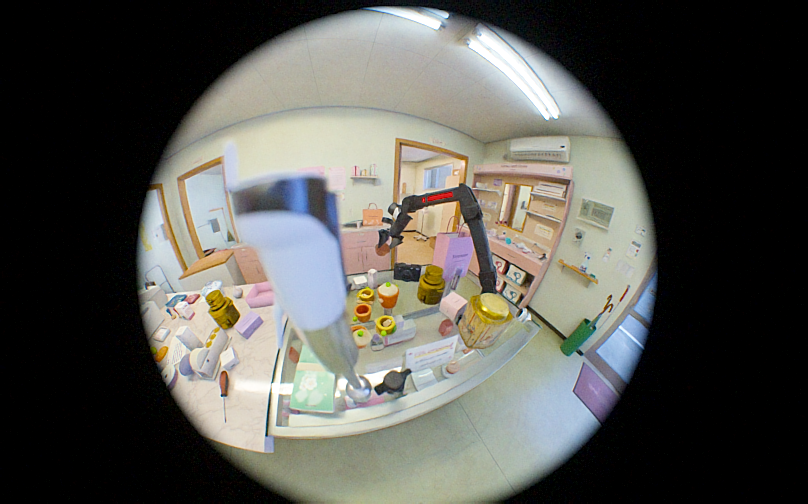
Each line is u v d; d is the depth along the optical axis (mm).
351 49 303
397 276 638
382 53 370
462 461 356
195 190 1128
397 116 1306
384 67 518
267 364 240
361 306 441
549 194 1028
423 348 276
